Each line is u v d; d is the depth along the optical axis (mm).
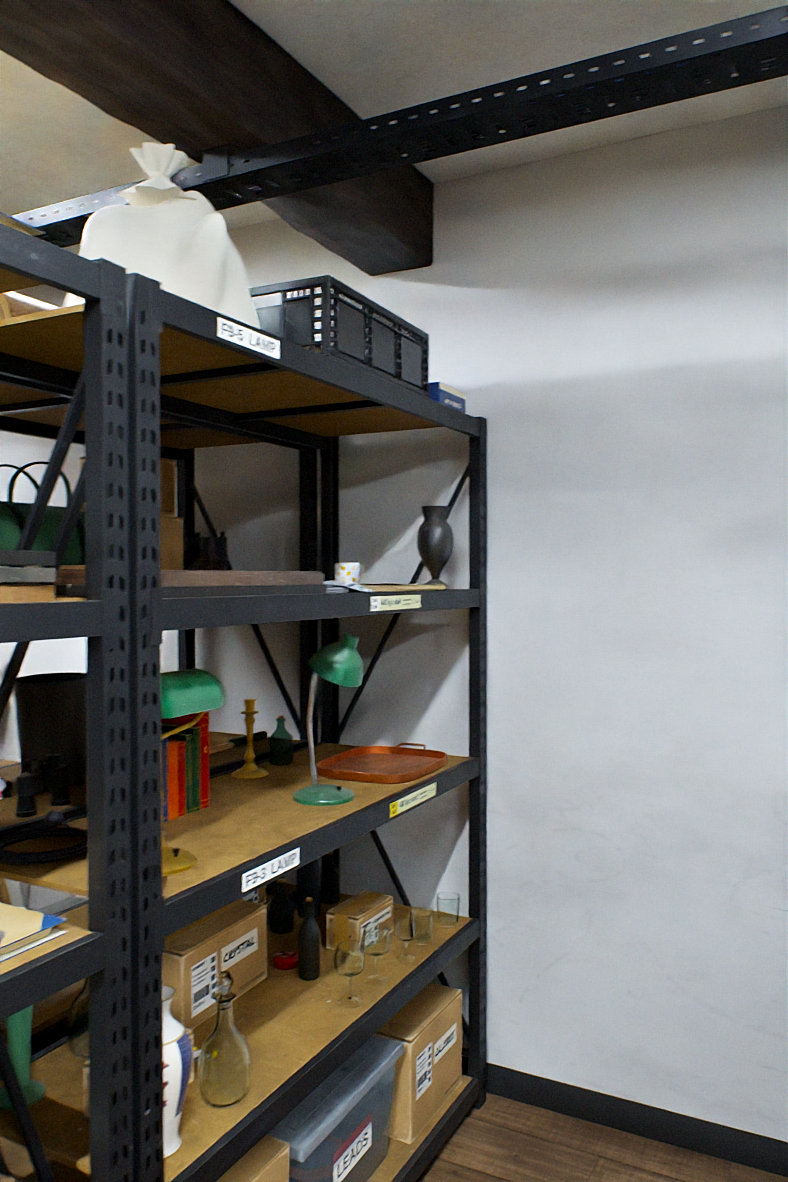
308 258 3269
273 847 1919
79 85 1928
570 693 2840
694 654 2664
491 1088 2980
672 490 2686
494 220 2934
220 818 2151
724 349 2611
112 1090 1469
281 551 3343
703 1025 2668
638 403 2728
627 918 2768
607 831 2792
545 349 2861
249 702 2609
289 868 1920
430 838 3076
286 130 2277
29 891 3732
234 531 3443
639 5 2086
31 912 1484
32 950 1389
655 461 2707
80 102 2511
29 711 2405
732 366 2602
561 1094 2868
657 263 2696
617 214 2749
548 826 2881
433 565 2800
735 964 2623
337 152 2072
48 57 1823
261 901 3009
